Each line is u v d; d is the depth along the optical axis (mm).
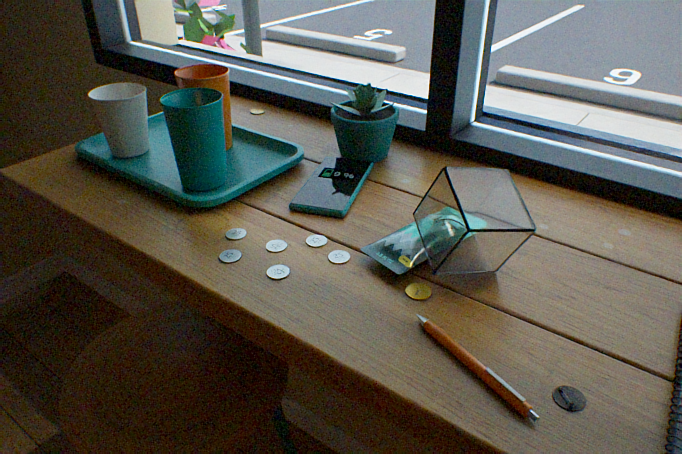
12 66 1635
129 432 715
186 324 896
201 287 550
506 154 770
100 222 654
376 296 536
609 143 911
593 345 478
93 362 822
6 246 1888
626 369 453
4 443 1438
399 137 870
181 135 667
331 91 1000
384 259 565
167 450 692
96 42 1285
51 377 1637
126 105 754
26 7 1429
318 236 625
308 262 584
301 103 968
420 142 850
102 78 1349
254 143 843
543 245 612
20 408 1537
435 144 835
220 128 687
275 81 1053
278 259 589
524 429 403
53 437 1456
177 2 2095
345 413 1337
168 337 870
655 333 490
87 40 1316
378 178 754
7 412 1525
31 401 1559
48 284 2026
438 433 419
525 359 463
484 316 510
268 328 504
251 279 559
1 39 1602
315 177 734
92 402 757
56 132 1644
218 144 693
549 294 538
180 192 677
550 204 692
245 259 589
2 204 1832
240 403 757
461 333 491
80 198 705
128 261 630
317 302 528
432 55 773
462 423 408
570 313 514
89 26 1274
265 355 836
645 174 711
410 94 1126
